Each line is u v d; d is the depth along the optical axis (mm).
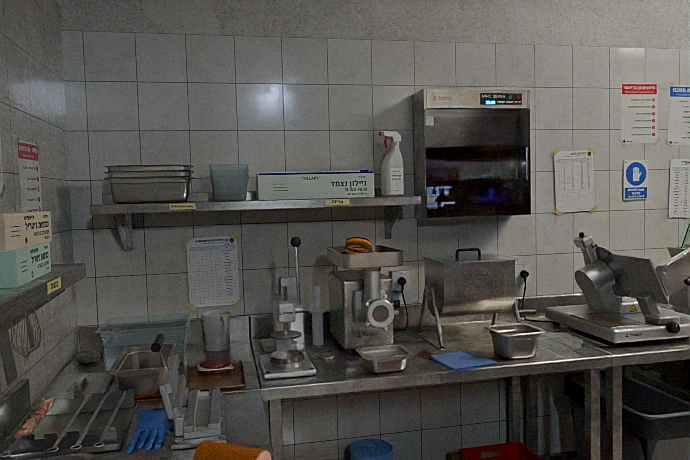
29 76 1899
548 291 2824
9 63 1719
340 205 2318
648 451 2224
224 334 2279
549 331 2504
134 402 1726
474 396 2772
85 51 2339
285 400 2583
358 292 2175
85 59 2340
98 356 2210
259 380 1944
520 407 2826
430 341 2364
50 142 2108
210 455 1217
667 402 2419
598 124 2832
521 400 2825
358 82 2576
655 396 2485
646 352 2145
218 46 2444
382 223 2633
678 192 2939
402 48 2609
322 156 2560
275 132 2512
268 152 2510
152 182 2203
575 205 2823
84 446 1413
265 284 2538
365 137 2596
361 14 2563
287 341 2140
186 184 2241
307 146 2544
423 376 1964
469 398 2767
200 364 2033
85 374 2026
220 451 1218
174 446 1413
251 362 2152
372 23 2575
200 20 2424
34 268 1144
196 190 2457
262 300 2539
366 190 2398
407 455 2717
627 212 2891
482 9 2678
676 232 2956
